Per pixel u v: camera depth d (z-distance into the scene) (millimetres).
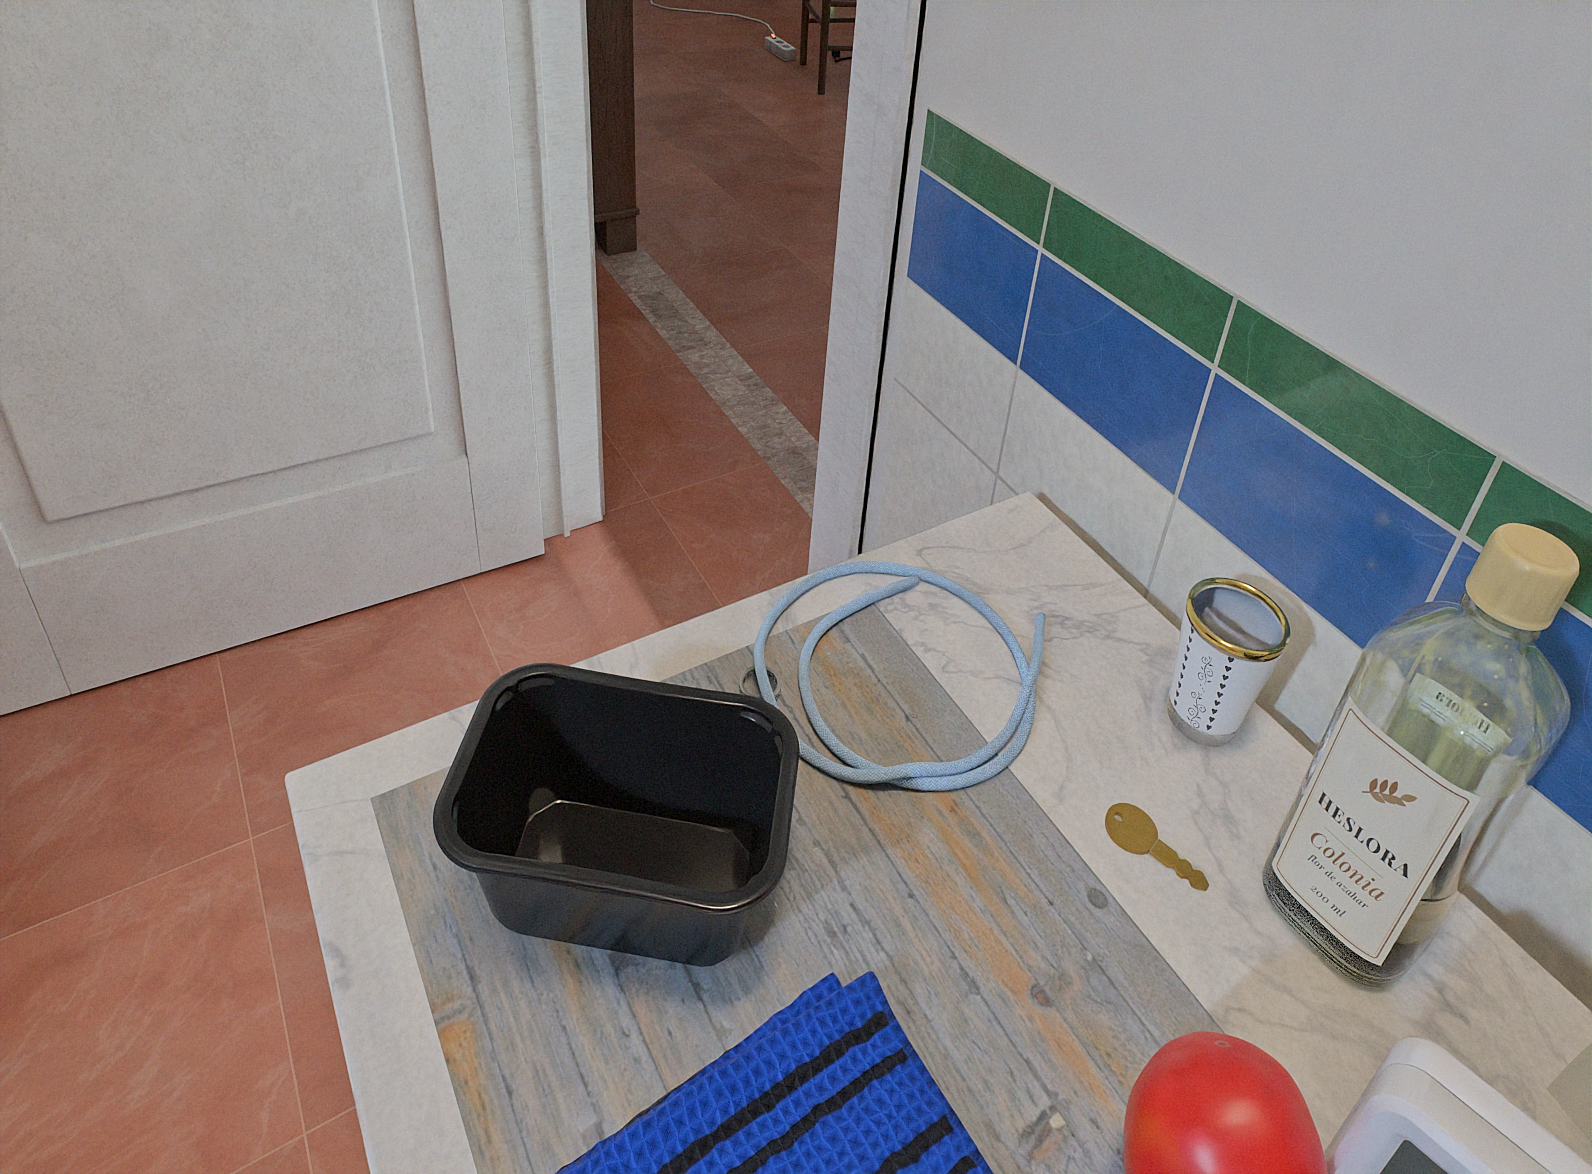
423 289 1540
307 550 1637
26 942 1286
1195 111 519
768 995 403
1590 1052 384
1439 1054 310
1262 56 482
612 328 2502
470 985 396
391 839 439
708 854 445
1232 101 500
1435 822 376
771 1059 370
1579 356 398
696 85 3874
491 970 401
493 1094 367
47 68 1193
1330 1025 413
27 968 1263
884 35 697
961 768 485
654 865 439
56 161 1238
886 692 524
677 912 380
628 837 448
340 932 408
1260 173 496
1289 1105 315
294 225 1401
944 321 732
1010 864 455
